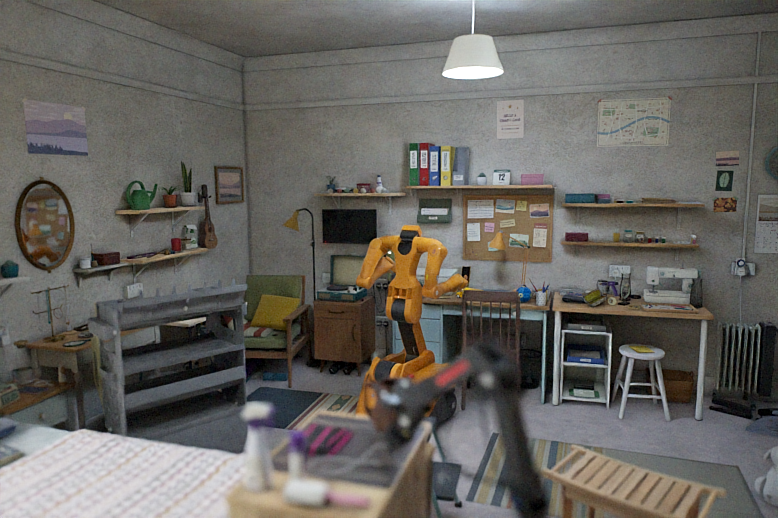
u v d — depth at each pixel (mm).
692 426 3816
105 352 2914
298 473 1524
